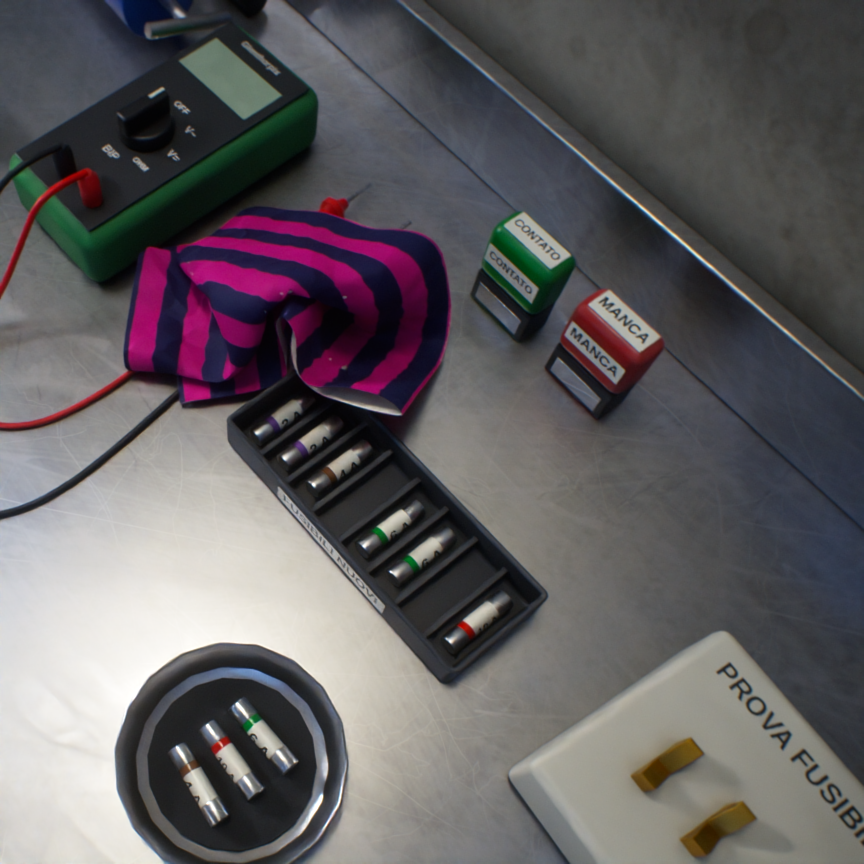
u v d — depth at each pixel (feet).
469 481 1.469
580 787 1.154
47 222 1.607
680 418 1.498
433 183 1.699
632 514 1.438
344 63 1.820
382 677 1.355
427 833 1.271
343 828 1.277
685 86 1.317
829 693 1.323
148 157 1.571
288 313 1.357
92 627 1.400
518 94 1.513
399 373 1.474
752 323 1.364
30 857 1.277
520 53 1.542
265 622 1.393
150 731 1.327
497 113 1.561
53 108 1.803
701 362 1.495
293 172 1.721
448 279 1.617
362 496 1.452
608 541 1.423
